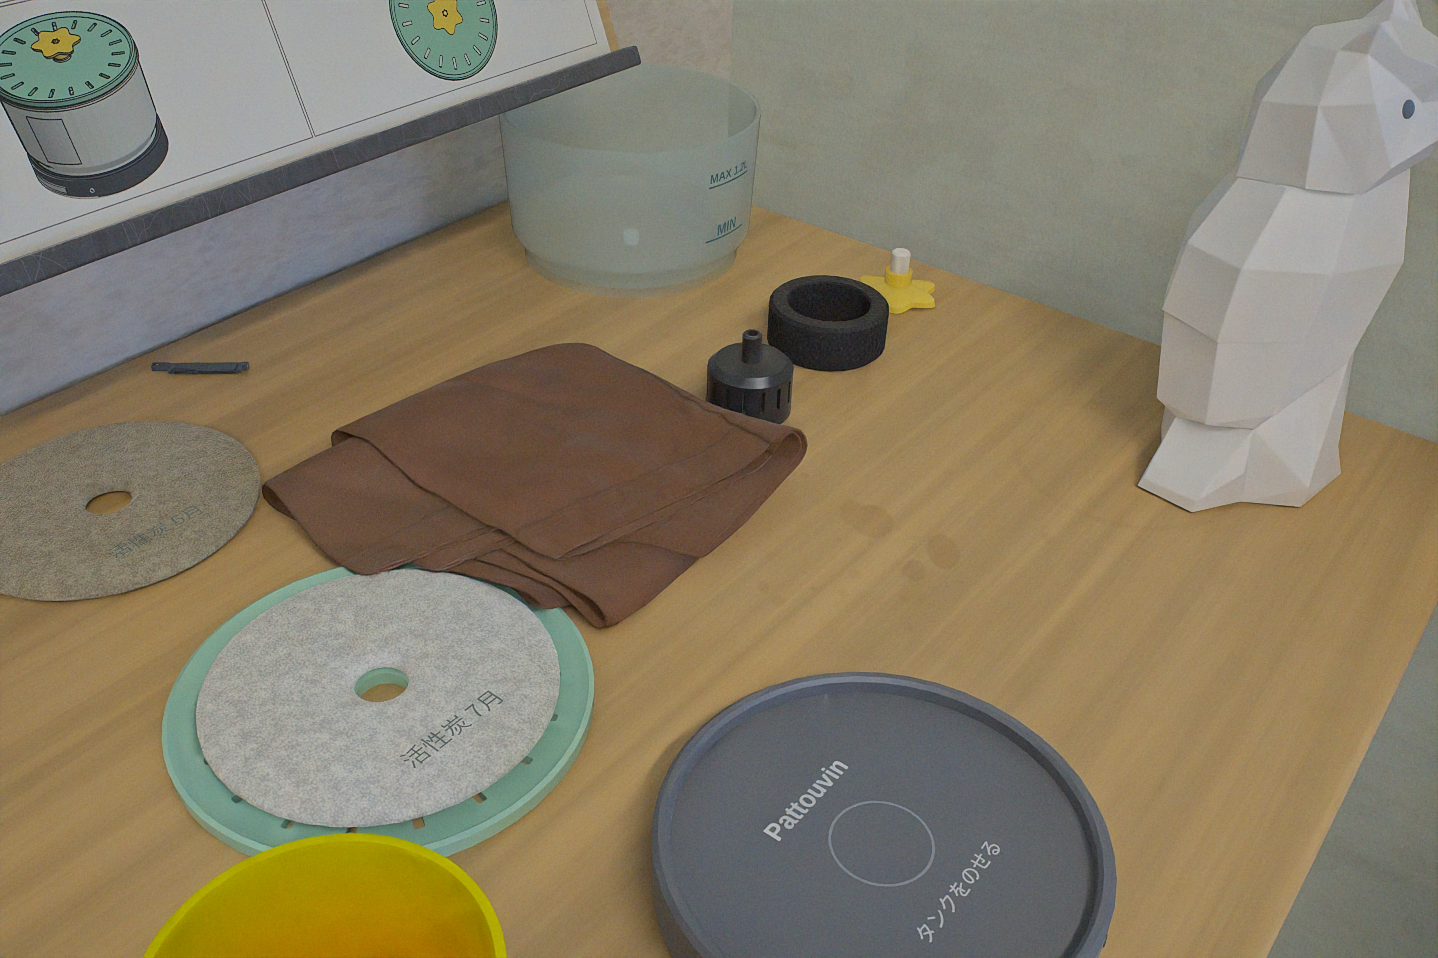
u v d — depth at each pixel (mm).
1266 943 436
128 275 709
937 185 1005
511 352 743
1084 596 583
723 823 441
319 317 770
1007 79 929
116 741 493
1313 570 603
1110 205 923
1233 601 583
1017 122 939
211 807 463
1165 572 599
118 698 511
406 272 822
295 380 711
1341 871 1057
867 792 455
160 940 281
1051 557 605
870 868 428
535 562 567
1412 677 940
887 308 745
